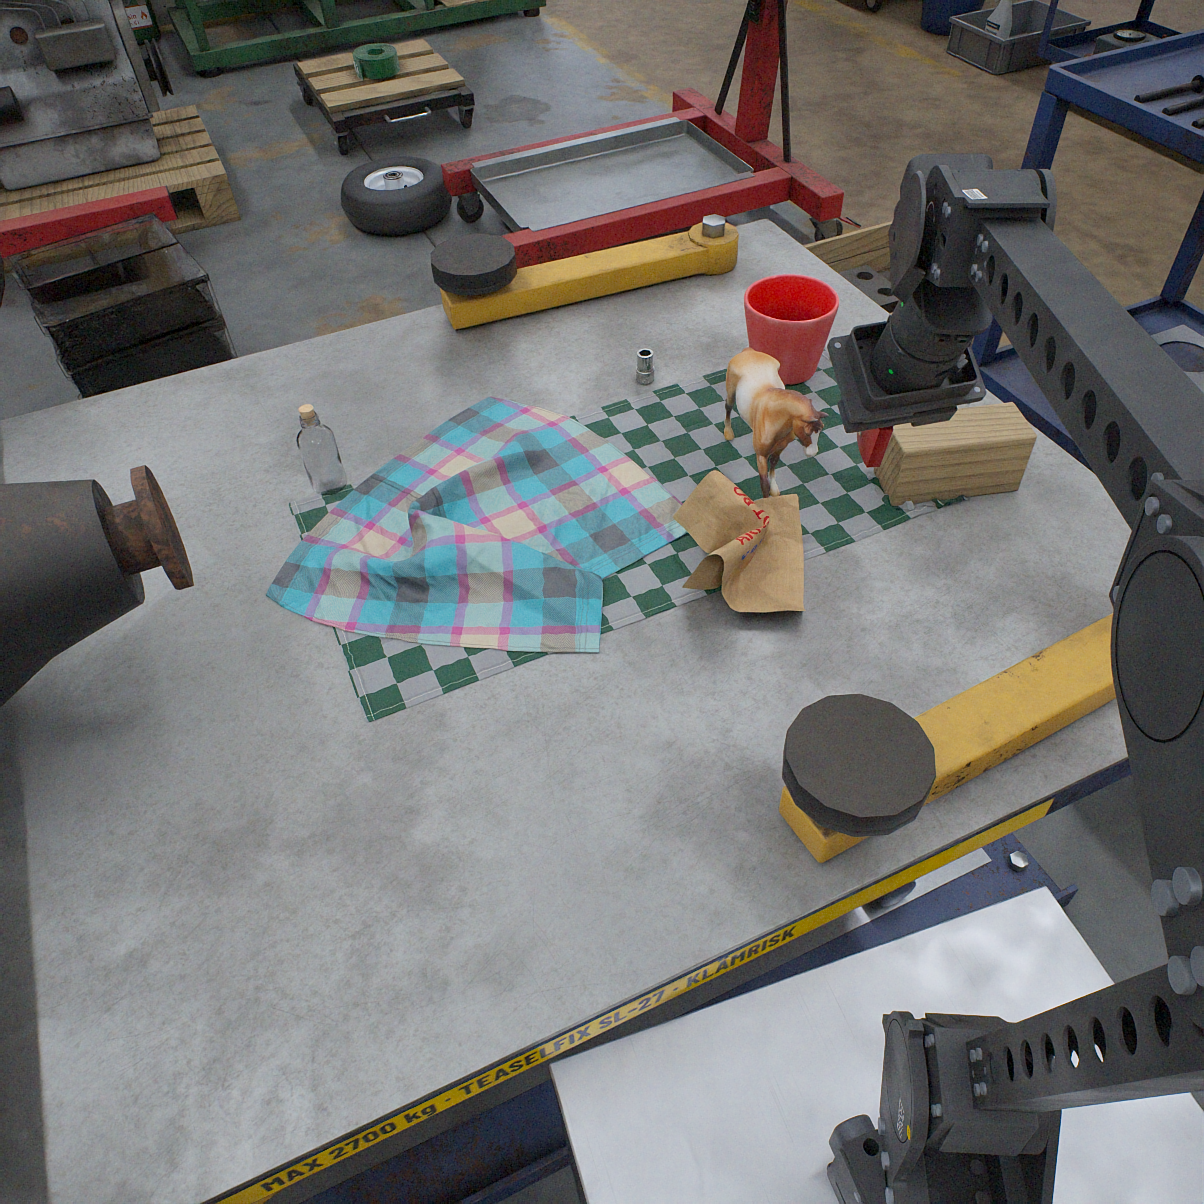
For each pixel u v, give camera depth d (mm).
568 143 2892
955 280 562
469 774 827
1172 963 260
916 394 720
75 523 771
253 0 4254
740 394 997
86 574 773
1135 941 1389
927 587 954
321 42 3935
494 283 1234
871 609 937
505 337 1283
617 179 2815
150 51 2843
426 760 839
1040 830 1512
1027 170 568
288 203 3077
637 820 792
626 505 1046
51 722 881
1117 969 1363
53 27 2655
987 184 545
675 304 1323
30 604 756
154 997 708
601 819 794
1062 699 806
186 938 738
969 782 804
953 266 557
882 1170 612
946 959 767
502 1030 684
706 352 1242
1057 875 1461
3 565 743
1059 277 464
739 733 846
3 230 2644
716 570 941
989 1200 588
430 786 821
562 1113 703
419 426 1159
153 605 976
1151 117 1324
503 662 908
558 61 3835
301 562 1004
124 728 873
